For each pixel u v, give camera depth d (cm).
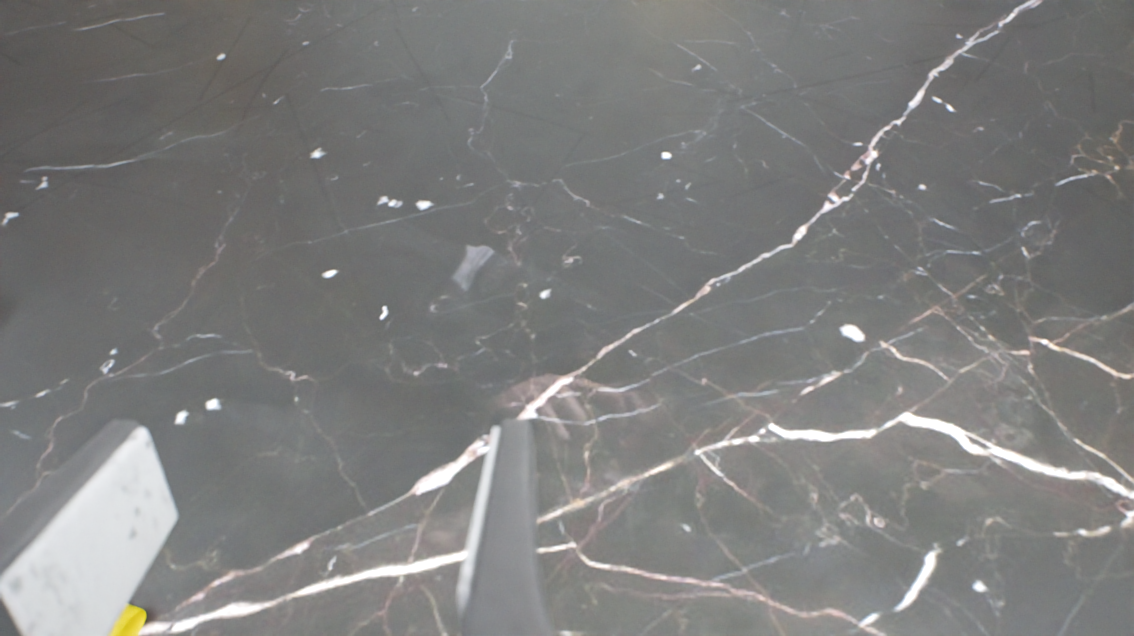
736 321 60.1
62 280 63.1
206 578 49.0
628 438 54.4
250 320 60.6
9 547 8.1
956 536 50.1
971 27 81.5
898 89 75.9
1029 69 77.4
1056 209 66.5
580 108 74.7
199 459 53.8
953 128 72.5
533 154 71.1
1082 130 72.2
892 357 58.0
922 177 68.9
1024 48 79.4
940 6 83.8
